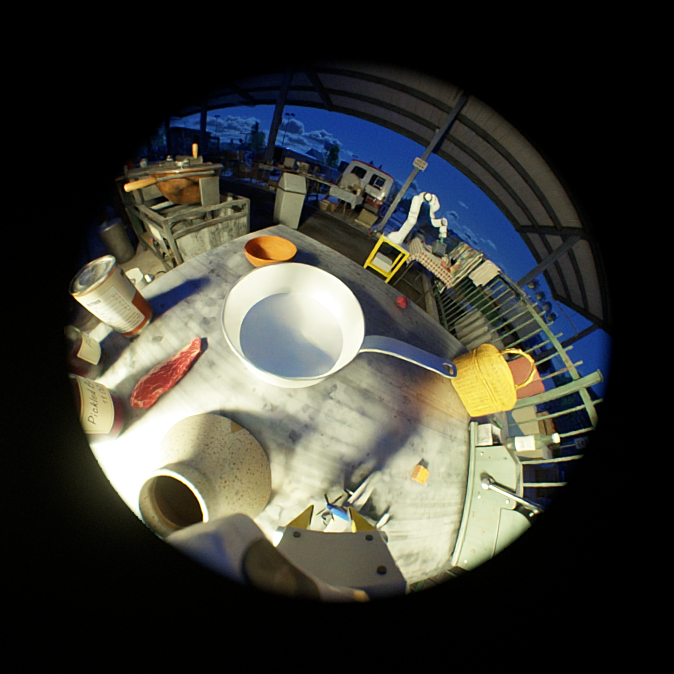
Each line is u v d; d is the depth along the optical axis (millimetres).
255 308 235
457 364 352
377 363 284
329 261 418
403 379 286
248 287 198
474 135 1346
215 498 52
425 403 275
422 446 216
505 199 2633
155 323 144
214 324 195
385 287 463
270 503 103
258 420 157
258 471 102
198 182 410
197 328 179
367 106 2072
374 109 2130
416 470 180
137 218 600
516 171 1362
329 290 272
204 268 236
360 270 459
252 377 184
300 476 136
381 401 242
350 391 231
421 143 2810
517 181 1614
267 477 108
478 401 283
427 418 256
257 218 1897
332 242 2249
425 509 141
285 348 223
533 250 3172
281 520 93
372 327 333
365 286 416
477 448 226
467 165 2622
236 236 878
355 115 2609
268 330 226
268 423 161
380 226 3865
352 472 159
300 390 202
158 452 56
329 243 2184
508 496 89
